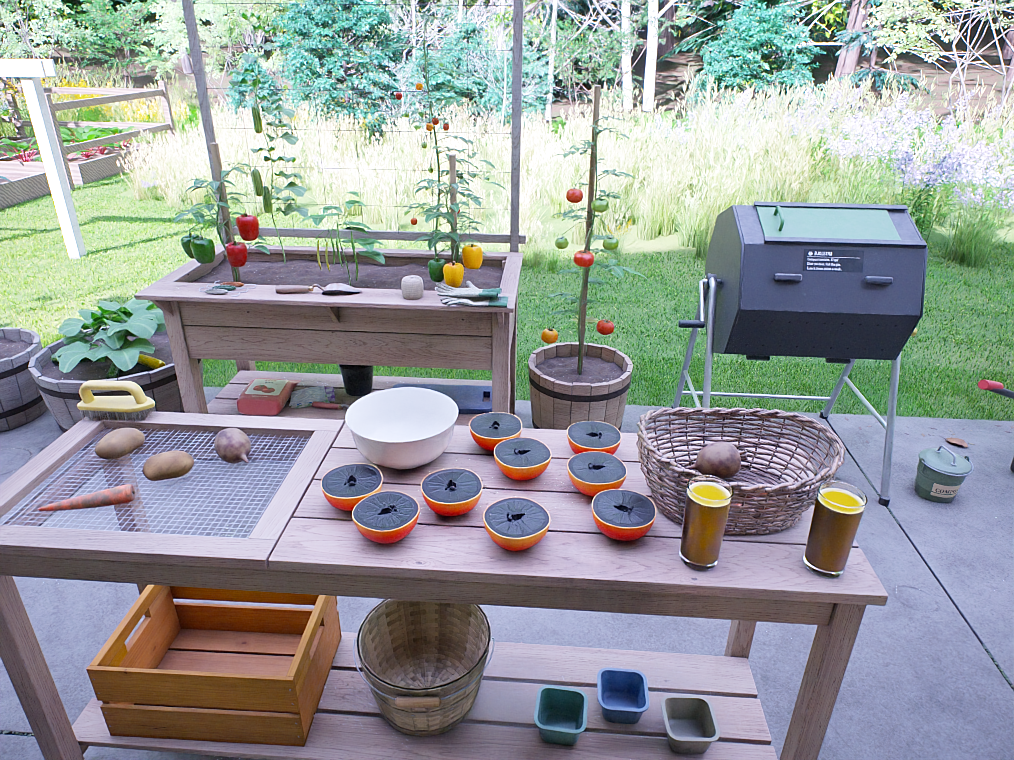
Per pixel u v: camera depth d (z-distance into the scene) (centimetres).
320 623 157.5
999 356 392.1
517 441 136.4
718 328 265.3
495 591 115.0
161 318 302.6
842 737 175.7
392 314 253.2
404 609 162.1
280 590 118.4
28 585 221.2
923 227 595.0
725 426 135.9
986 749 173.1
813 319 240.5
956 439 306.3
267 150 278.5
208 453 155.4
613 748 146.3
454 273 243.4
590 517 123.4
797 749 125.0
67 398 275.7
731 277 249.4
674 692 160.5
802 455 129.9
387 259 297.3
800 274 235.5
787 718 180.5
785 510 115.6
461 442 145.7
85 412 152.9
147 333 286.9
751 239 239.1
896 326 240.2
